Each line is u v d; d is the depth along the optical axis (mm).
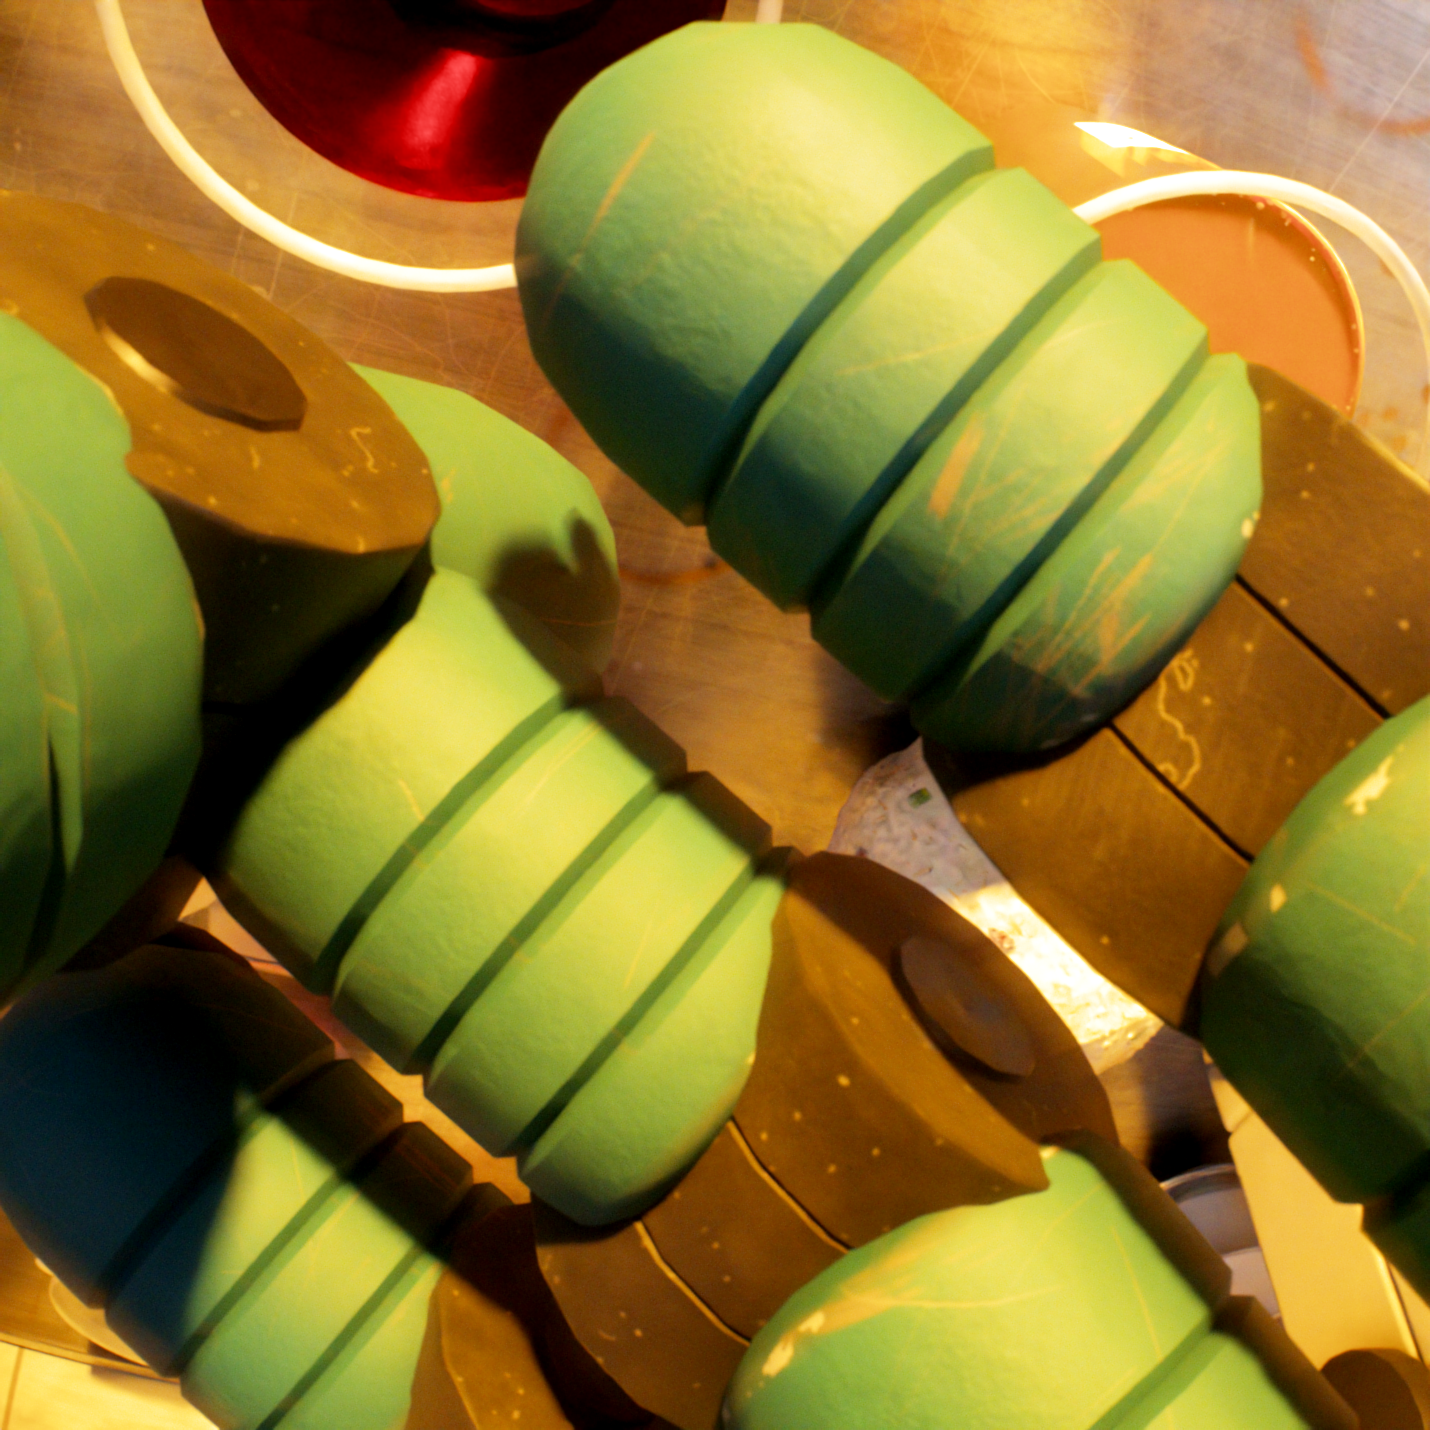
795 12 268
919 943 73
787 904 67
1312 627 53
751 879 69
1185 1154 587
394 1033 63
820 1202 60
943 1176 59
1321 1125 52
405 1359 72
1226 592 55
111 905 50
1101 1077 535
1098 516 54
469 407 89
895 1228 60
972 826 59
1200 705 54
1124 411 54
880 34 272
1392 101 291
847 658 62
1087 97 285
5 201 58
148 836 51
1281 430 55
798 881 70
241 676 58
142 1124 72
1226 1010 54
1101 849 56
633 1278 64
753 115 54
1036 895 57
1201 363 59
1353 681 53
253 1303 70
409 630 66
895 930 74
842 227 53
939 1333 56
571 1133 62
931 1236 59
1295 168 300
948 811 337
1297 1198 439
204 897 351
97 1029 74
